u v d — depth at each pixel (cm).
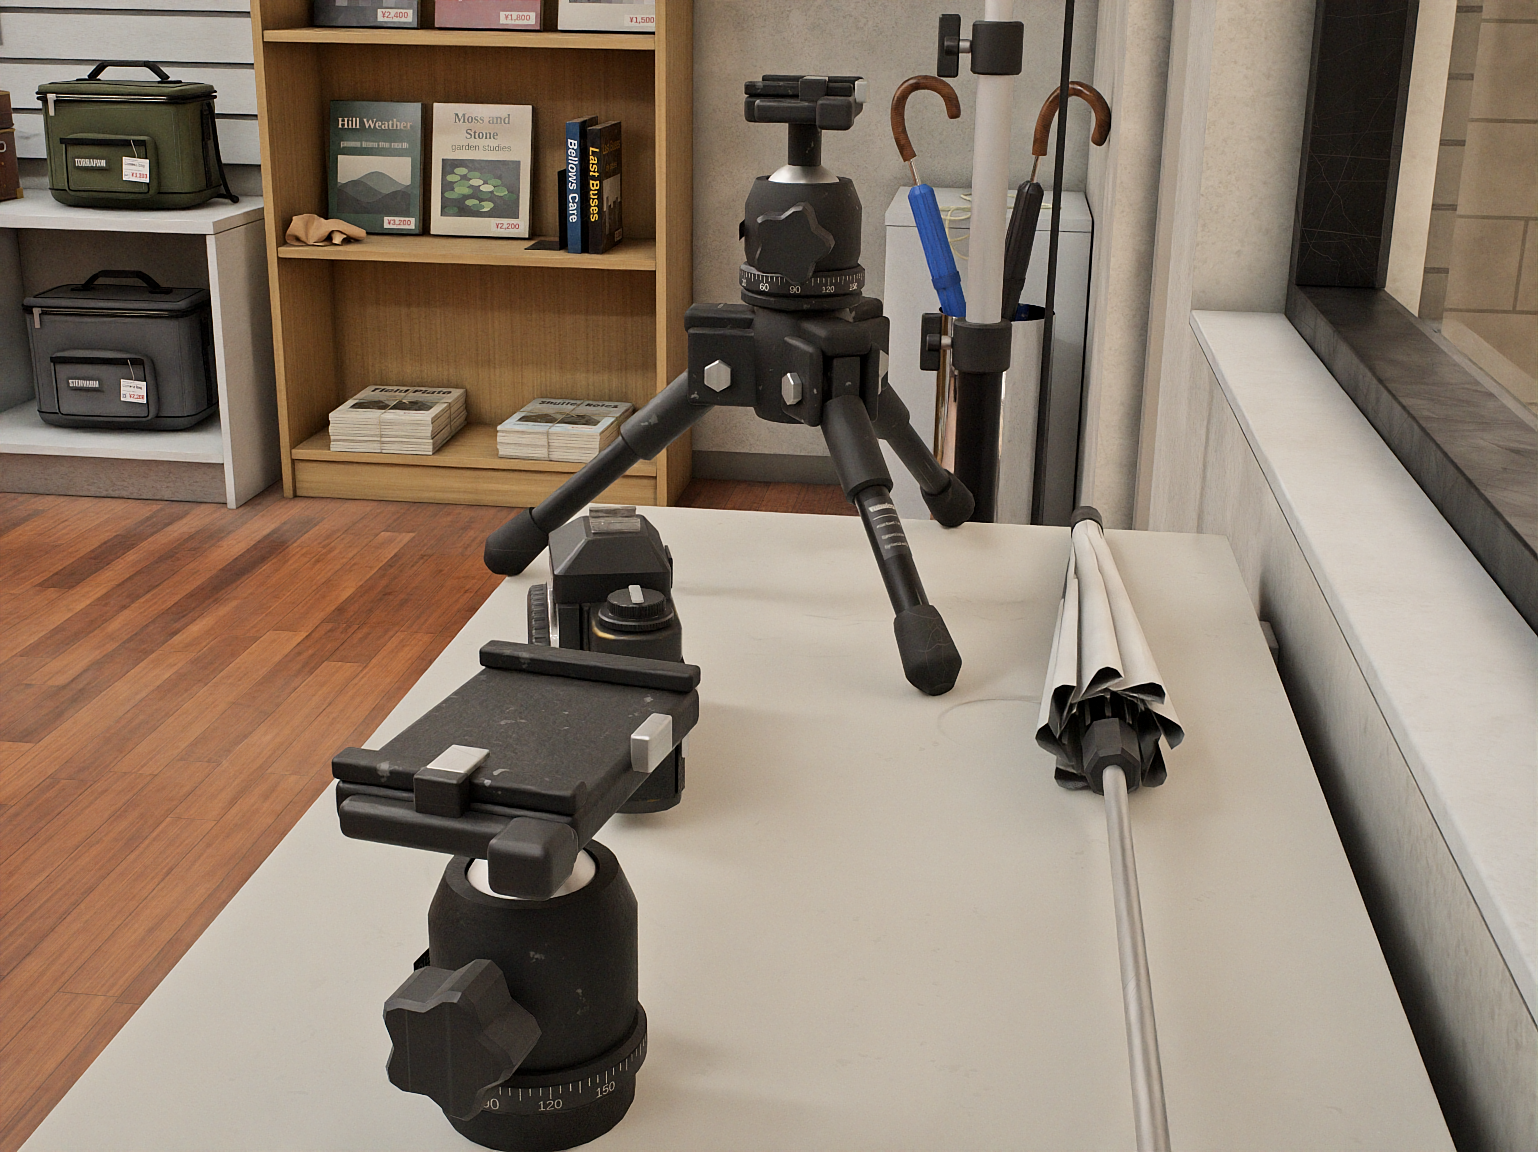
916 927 61.1
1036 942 60.3
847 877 64.4
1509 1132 52.1
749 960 58.9
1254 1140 50.2
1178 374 158.5
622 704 49.8
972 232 129.9
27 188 390.1
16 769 245.0
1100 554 91.9
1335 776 79.9
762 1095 51.8
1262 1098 52.1
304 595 314.5
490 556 94.6
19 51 378.7
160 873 217.8
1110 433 274.7
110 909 209.3
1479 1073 55.4
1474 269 378.3
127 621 300.6
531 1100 48.1
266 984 57.0
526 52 367.5
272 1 347.7
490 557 94.7
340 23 362.5
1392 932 67.7
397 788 44.6
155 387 370.5
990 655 85.6
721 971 58.2
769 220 83.1
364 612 306.7
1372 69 140.4
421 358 389.6
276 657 286.2
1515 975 52.3
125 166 351.1
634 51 364.8
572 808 43.1
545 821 42.7
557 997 47.6
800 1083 52.4
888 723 77.7
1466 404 105.9
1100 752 66.8
